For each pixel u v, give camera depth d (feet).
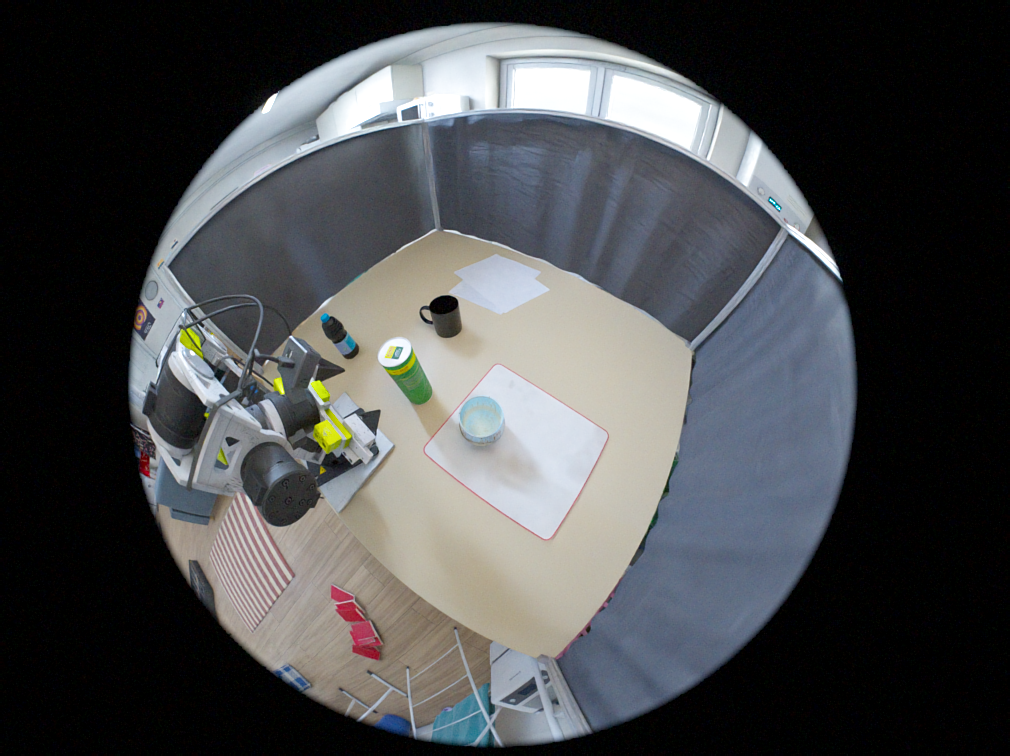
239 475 0.312
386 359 1.200
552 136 1.237
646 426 1.607
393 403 1.692
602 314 2.195
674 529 0.993
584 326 2.097
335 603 2.267
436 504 1.351
